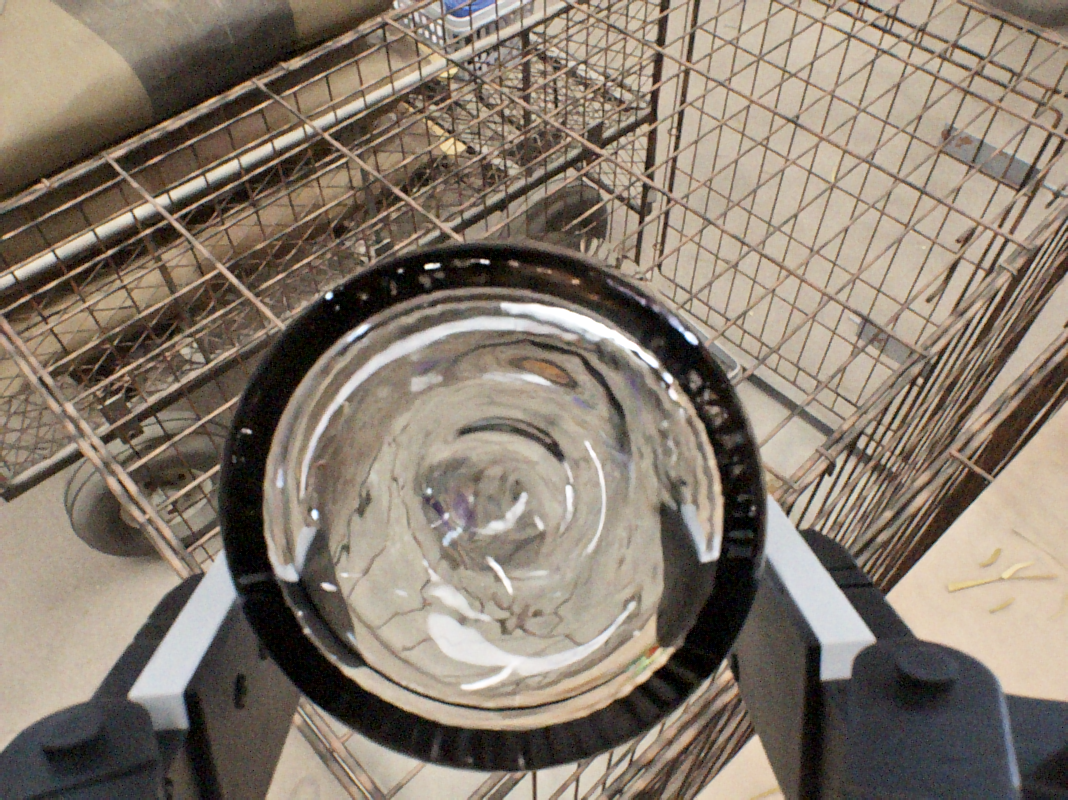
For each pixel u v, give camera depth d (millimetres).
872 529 502
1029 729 73
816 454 557
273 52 996
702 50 2166
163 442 1176
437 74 816
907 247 1744
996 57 2145
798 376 1550
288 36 993
